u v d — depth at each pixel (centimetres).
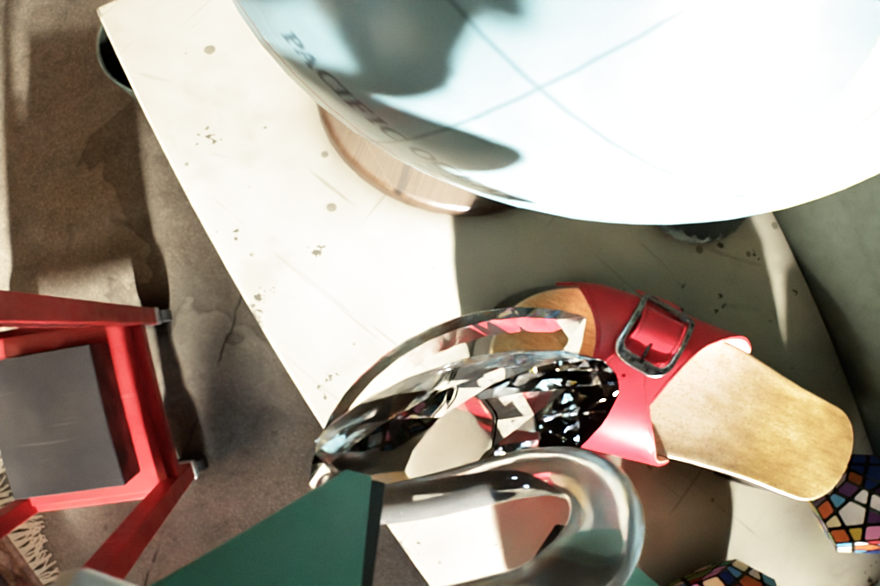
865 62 8.2
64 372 84.3
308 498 6.6
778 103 9.2
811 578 39.1
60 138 115.3
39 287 113.0
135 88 32.2
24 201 113.2
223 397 119.3
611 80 9.4
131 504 113.9
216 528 117.0
